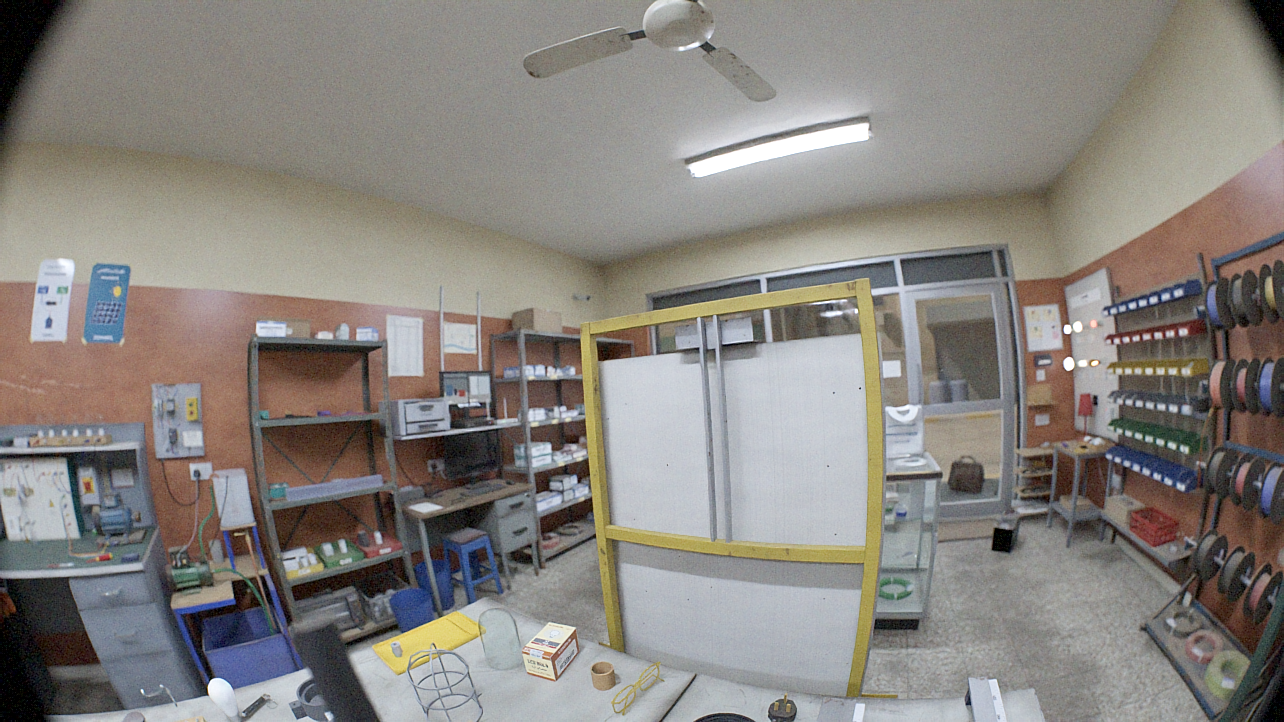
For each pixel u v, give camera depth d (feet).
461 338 9.653
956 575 6.433
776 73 5.143
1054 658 2.897
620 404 3.322
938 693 3.483
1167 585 2.244
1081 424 6.807
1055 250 7.528
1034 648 3.352
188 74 1.800
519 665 2.337
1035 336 8.034
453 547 7.699
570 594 8.256
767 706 1.818
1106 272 5.080
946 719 1.257
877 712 1.525
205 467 3.903
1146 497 3.644
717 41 4.485
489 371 9.426
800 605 2.541
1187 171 1.686
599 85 5.387
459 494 8.366
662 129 6.808
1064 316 7.503
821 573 2.481
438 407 7.613
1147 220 3.230
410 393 8.251
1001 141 5.781
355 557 5.561
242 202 4.563
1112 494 5.037
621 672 2.306
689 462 3.009
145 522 2.505
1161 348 3.330
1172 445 2.672
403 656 2.187
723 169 8.470
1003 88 4.174
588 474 13.705
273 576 4.692
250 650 2.920
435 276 8.998
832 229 11.177
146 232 2.721
